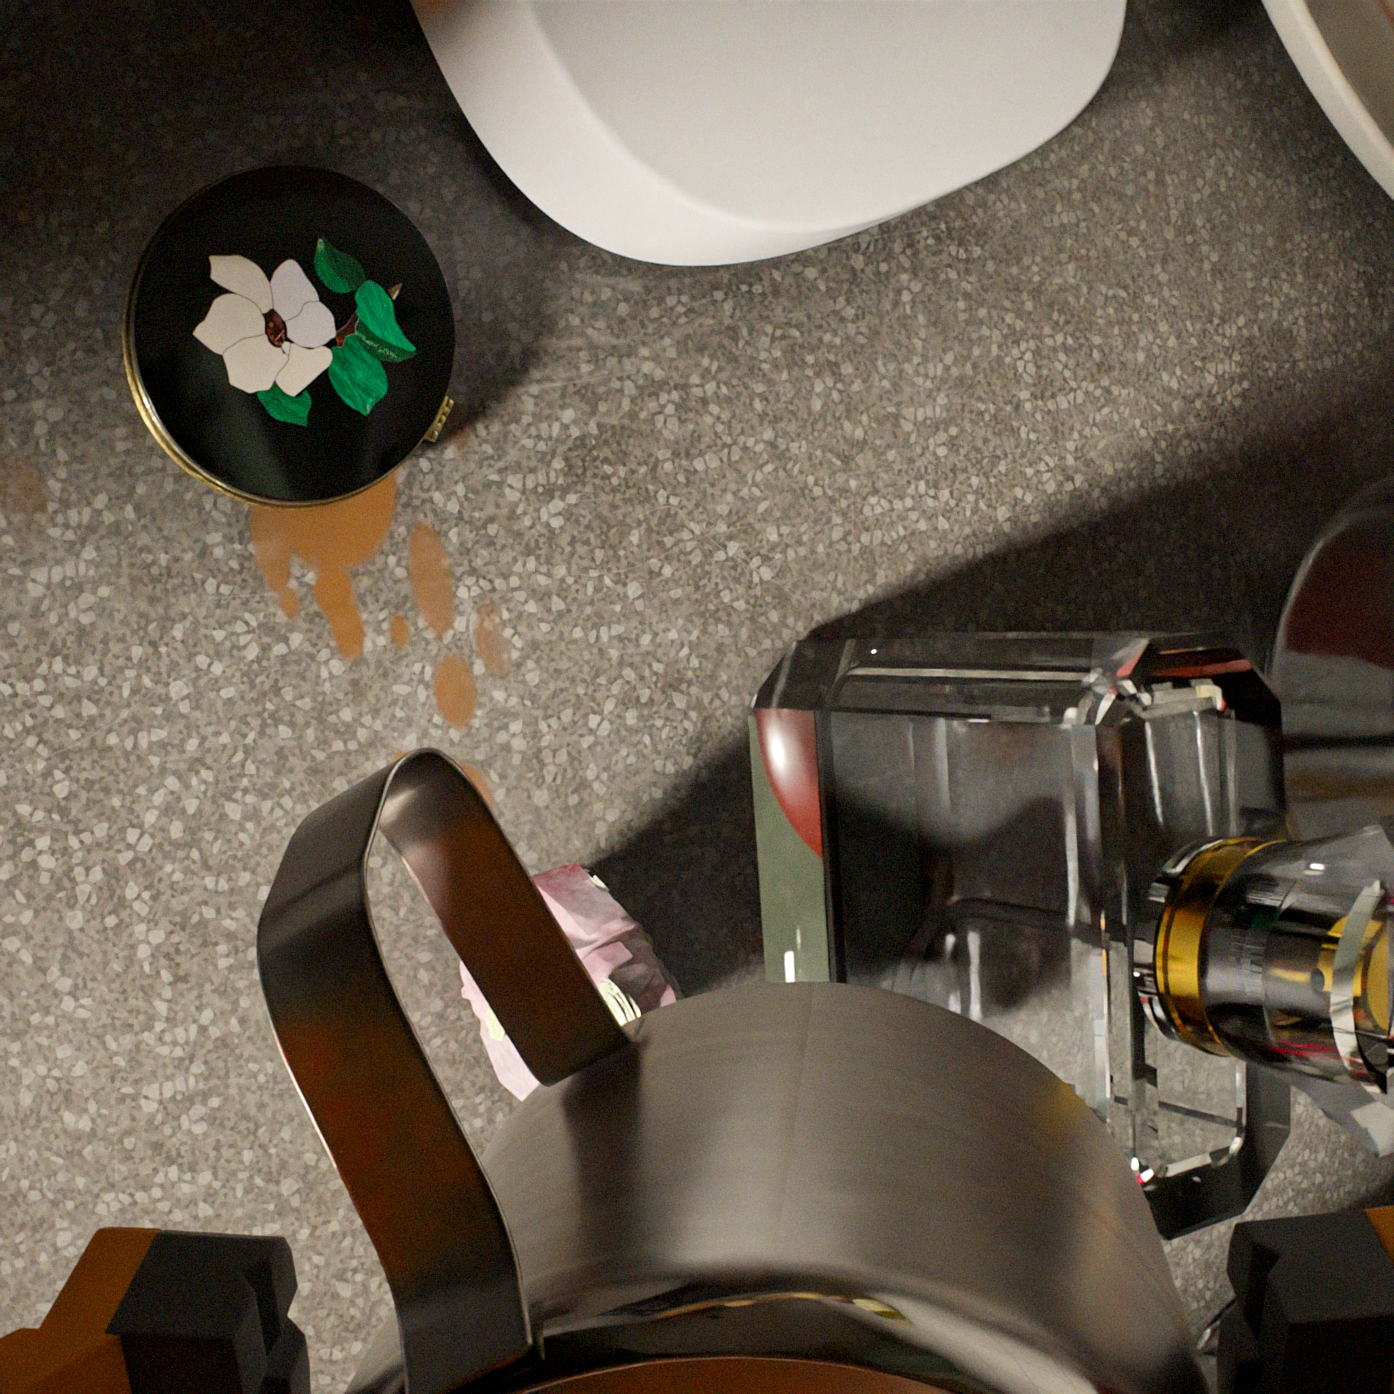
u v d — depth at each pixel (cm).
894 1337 11.1
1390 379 38.9
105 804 26.2
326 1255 28.0
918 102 27.9
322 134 27.4
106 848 26.2
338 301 26.4
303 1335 14.1
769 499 31.4
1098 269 34.7
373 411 26.7
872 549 32.4
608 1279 11.7
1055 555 34.4
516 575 29.2
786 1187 12.8
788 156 26.8
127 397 26.1
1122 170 35.0
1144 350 35.3
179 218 25.2
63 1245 26.0
